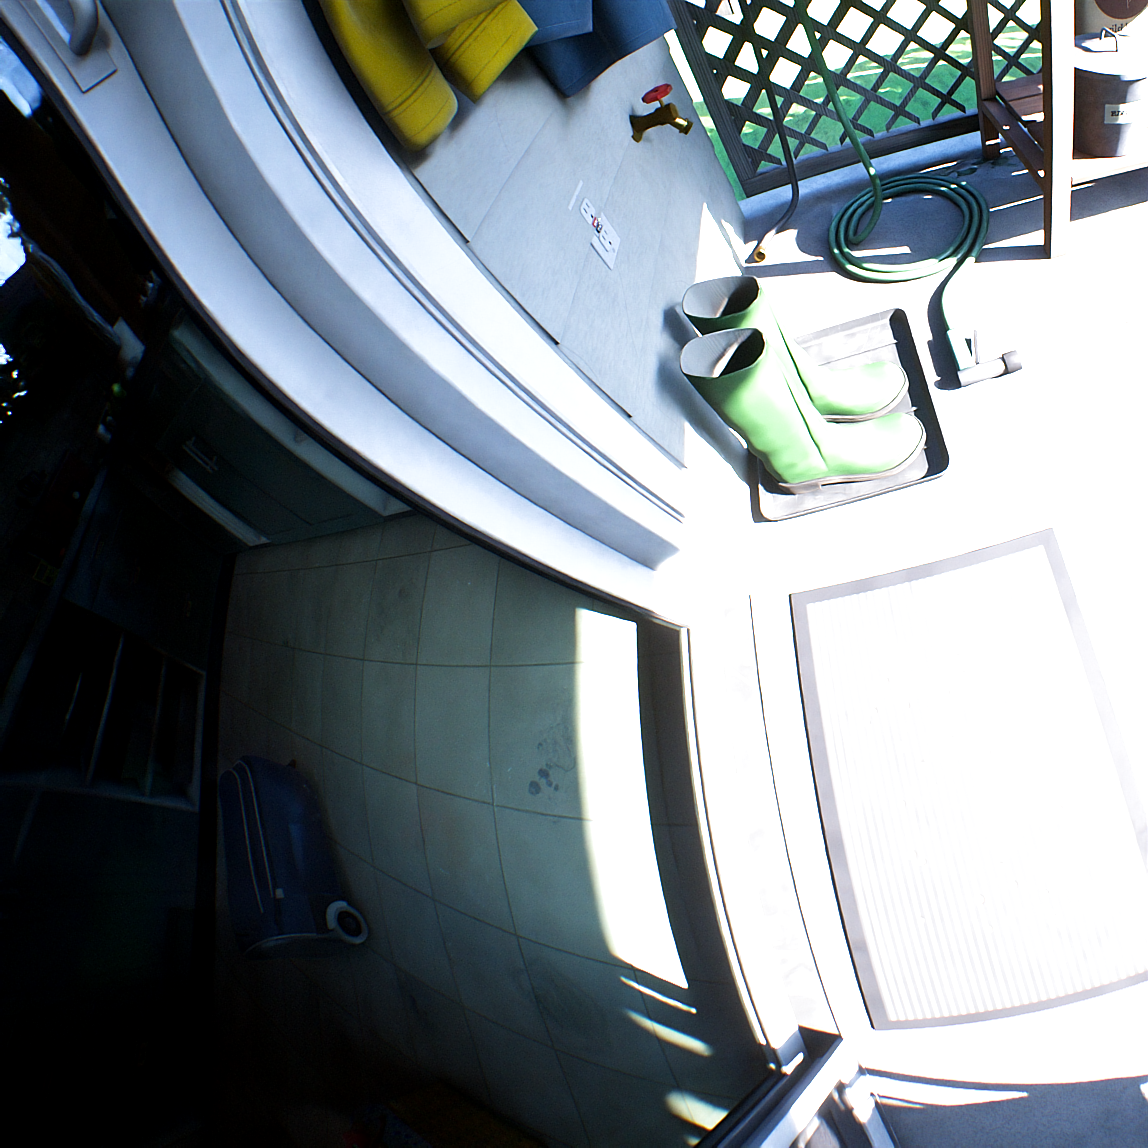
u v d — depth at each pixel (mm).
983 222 1299
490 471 423
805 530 892
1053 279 1169
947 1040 307
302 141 193
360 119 241
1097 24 1171
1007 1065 256
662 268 833
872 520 886
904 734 650
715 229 1193
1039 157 1143
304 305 232
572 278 545
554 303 499
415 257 302
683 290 897
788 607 806
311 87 189
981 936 434
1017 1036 300
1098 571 764
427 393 331
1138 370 983
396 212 283
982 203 1349
